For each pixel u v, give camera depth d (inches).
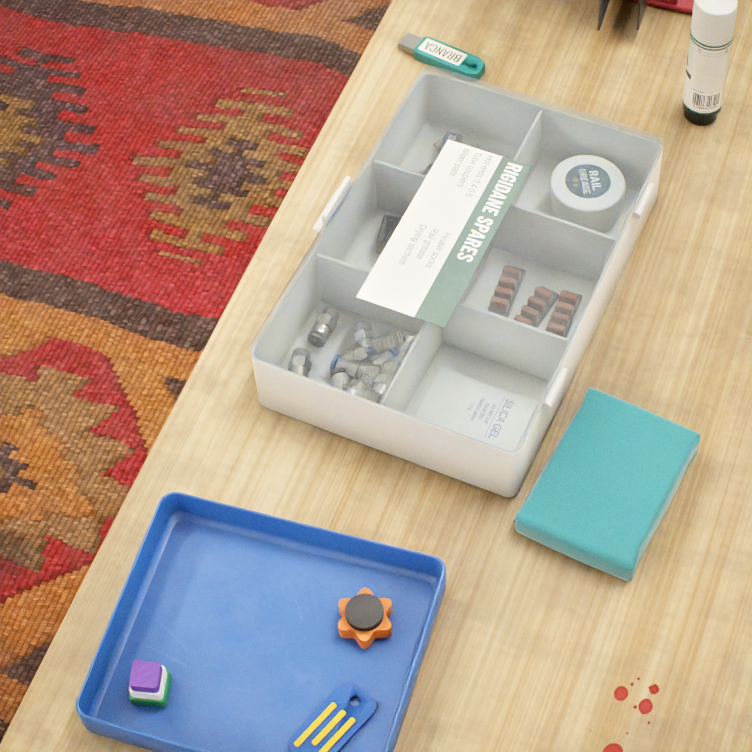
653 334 35.81
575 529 32.39
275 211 76.60
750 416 34.51
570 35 41.12
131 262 75.34
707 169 38.42
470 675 31.51
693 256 36.97
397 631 31.98
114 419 70.45
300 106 80.24
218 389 35.52
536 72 40.42
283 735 30.85
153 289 74.40
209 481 34.23
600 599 32.29
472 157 36.18
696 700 30.95
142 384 71.43
